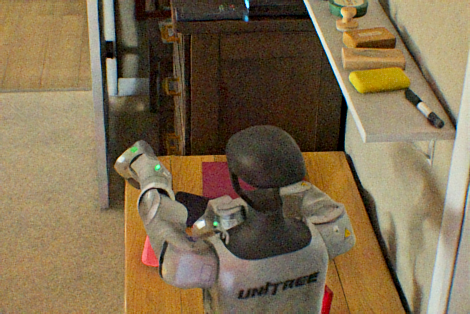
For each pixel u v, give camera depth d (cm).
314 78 258.2
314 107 262.8
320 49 253.2
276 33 249.6
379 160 229.8
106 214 365.7
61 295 323.5
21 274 332.8
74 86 458.3
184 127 263.3
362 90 182.7
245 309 160.4
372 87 182.7
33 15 532.6
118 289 326.8
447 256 176.9
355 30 203.2
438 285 181.7
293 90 259.5
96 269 336.1
